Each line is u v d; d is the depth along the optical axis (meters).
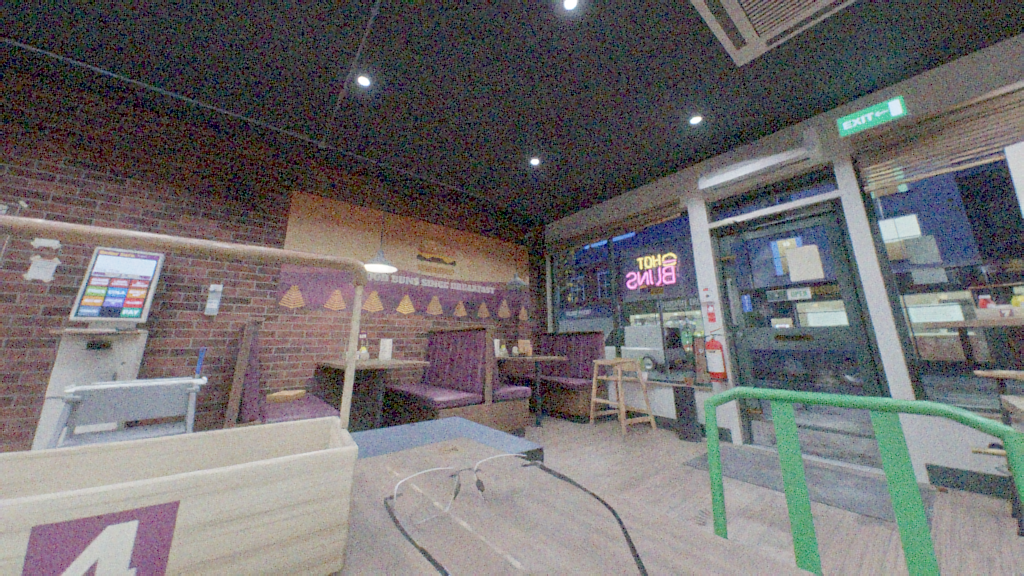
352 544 0.241
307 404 2.591
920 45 2.346
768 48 2.300
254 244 3.227
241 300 3.094
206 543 0.184
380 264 3.192
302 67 2.479
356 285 0.301
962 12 2.113
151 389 1.490
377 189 4.074
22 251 2.414
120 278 2.504
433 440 1.764
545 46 2.296
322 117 3.002
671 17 2.114
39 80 2.602
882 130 2.658
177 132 3.040
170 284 2.836
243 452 0.287
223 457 0.280
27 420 2.304
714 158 3.646
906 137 2.616
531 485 0.335
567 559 0.222
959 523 1.778
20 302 2.371
